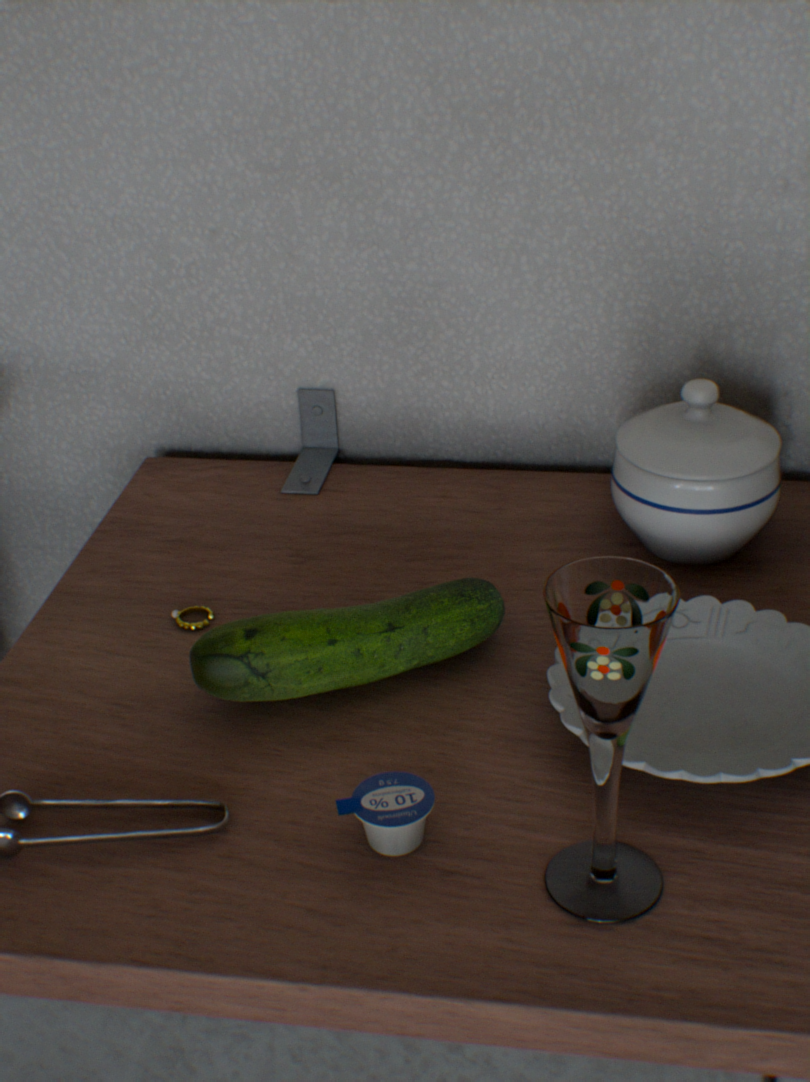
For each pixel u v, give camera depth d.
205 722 0.741
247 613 0.827
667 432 0.824
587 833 0.656
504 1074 0.603
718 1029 0.559
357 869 0.643
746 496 0.811
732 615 0.763
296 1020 0.598
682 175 0.866
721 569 0.843
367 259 0.927
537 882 0.631
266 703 0.752
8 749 0.729
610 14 0.828
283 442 1.005
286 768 0.706
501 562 0.861
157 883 0.642
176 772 0.707
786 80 0.829
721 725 0.701
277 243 0.932
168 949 0.607
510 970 0.588
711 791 0.677
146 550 0.894
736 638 0.753
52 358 1.003
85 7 0.877
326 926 0.614
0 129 0.925
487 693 0.750
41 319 0.989
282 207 0.919
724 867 0.633
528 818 0.667
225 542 0.897
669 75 0.839
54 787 0.702
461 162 0.885
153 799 0.679
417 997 0.580
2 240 0.964
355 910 0.622
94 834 0.658
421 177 0.894
